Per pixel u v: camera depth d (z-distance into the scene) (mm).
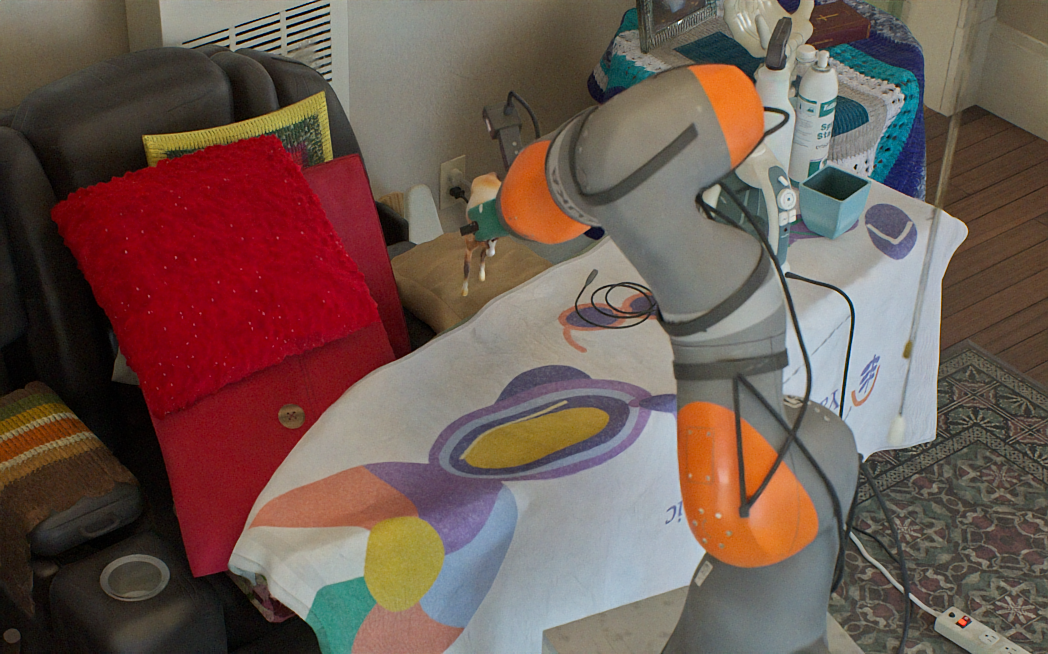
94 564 3205
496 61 4472
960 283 4959
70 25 3768
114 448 3603
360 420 3049
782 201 3210
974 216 5192
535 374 3144
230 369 3135
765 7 4086
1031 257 5048
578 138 2428
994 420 4531
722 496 2331
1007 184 5311
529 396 3100
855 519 4265
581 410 3074
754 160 3231
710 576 2520
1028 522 4265
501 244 3668
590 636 2735
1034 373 4678
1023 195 5269
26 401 3410
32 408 3396
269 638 3332
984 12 5452
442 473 2952
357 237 3436
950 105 5561
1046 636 4002
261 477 3140
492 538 2911
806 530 2365
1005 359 4719
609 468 3013
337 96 4066
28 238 3395
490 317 3257
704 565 2539
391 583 2871
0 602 3423
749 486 2321
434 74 4379
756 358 2311
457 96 4453
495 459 2980
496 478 2935
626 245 2288
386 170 4433
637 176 2231
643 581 3246
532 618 3089
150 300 3123
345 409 3067
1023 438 4482
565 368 3157
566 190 2456
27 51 3741
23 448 3309
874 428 3661
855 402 3510
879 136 4133
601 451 2992
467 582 2930
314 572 2801
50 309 3446
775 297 2325
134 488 3271
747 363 2307
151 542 3243
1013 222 5171
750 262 2304
